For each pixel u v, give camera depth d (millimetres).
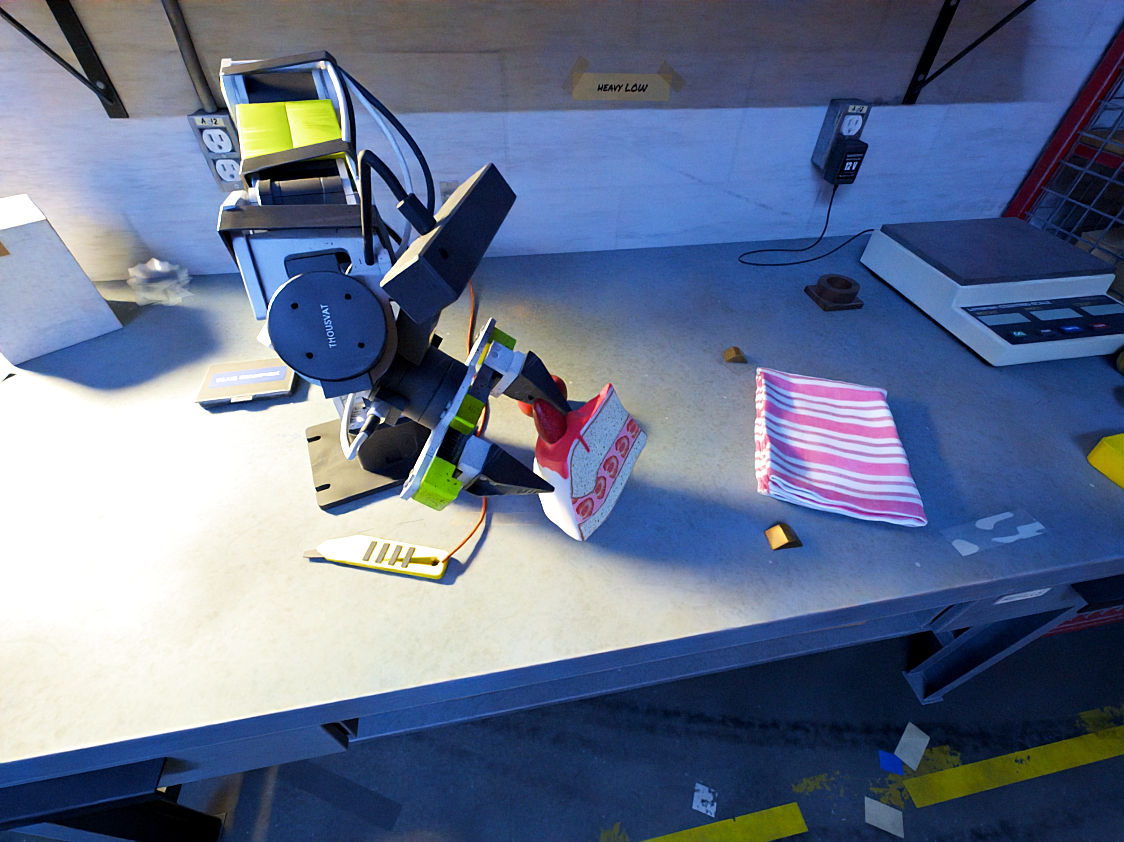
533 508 534
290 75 395
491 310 811
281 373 661
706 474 574
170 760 438
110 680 403
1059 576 516
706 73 800
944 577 488
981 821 1072
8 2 608
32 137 701
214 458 573
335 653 422
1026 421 653
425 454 323
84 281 692
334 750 500
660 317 809
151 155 740
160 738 382
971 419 653
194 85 671
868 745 1168
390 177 237
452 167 827
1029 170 1031
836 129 854
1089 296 800
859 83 853
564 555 494
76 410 623
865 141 925
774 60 805
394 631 437
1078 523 538
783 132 886
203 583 464
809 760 1144
